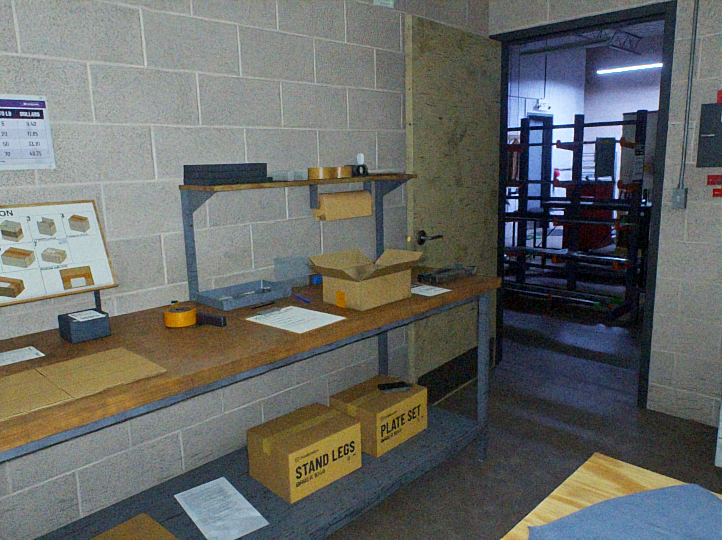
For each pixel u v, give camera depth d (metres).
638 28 10.294
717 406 3.000
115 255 2.073
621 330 4.694
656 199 3.039
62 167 1.913
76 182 1.951
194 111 2.229
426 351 3.205
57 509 2.032
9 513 1.921
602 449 2.821
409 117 2.880
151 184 2.139
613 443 2.877
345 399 2.515
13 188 1.819
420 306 2.171
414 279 2.577
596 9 3.115
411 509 2.378
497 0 3.510
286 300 2.249
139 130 2.083
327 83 2.695
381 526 2.273
